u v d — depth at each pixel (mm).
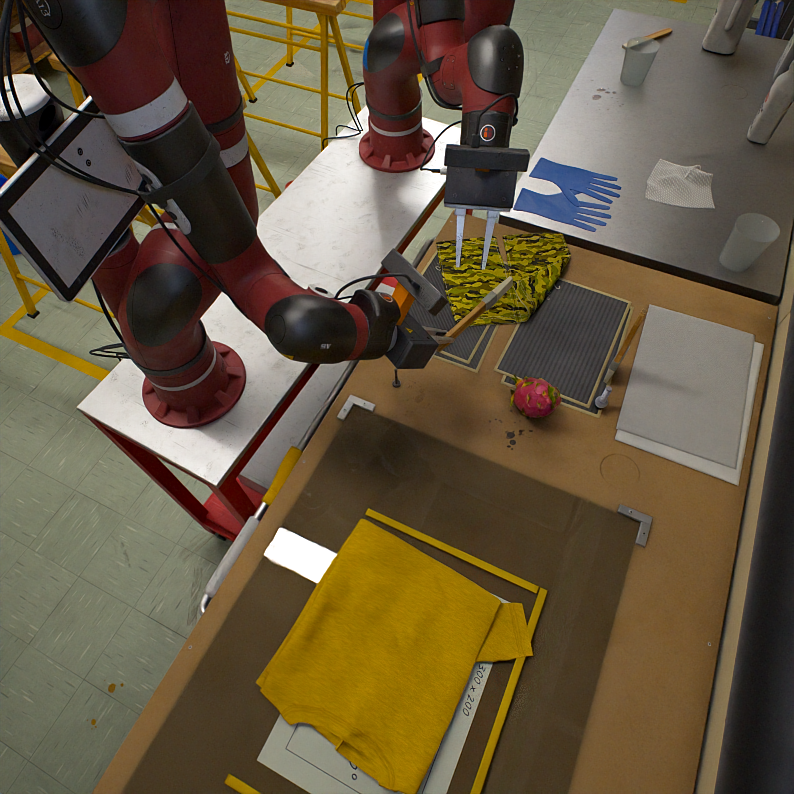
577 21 3553
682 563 917
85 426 2124
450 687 818
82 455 2061
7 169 1834
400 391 1105
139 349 894
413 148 1456
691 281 1230
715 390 1081
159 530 1904
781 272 1235
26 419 2148
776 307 1185
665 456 1014
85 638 1732
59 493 1985
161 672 1676
